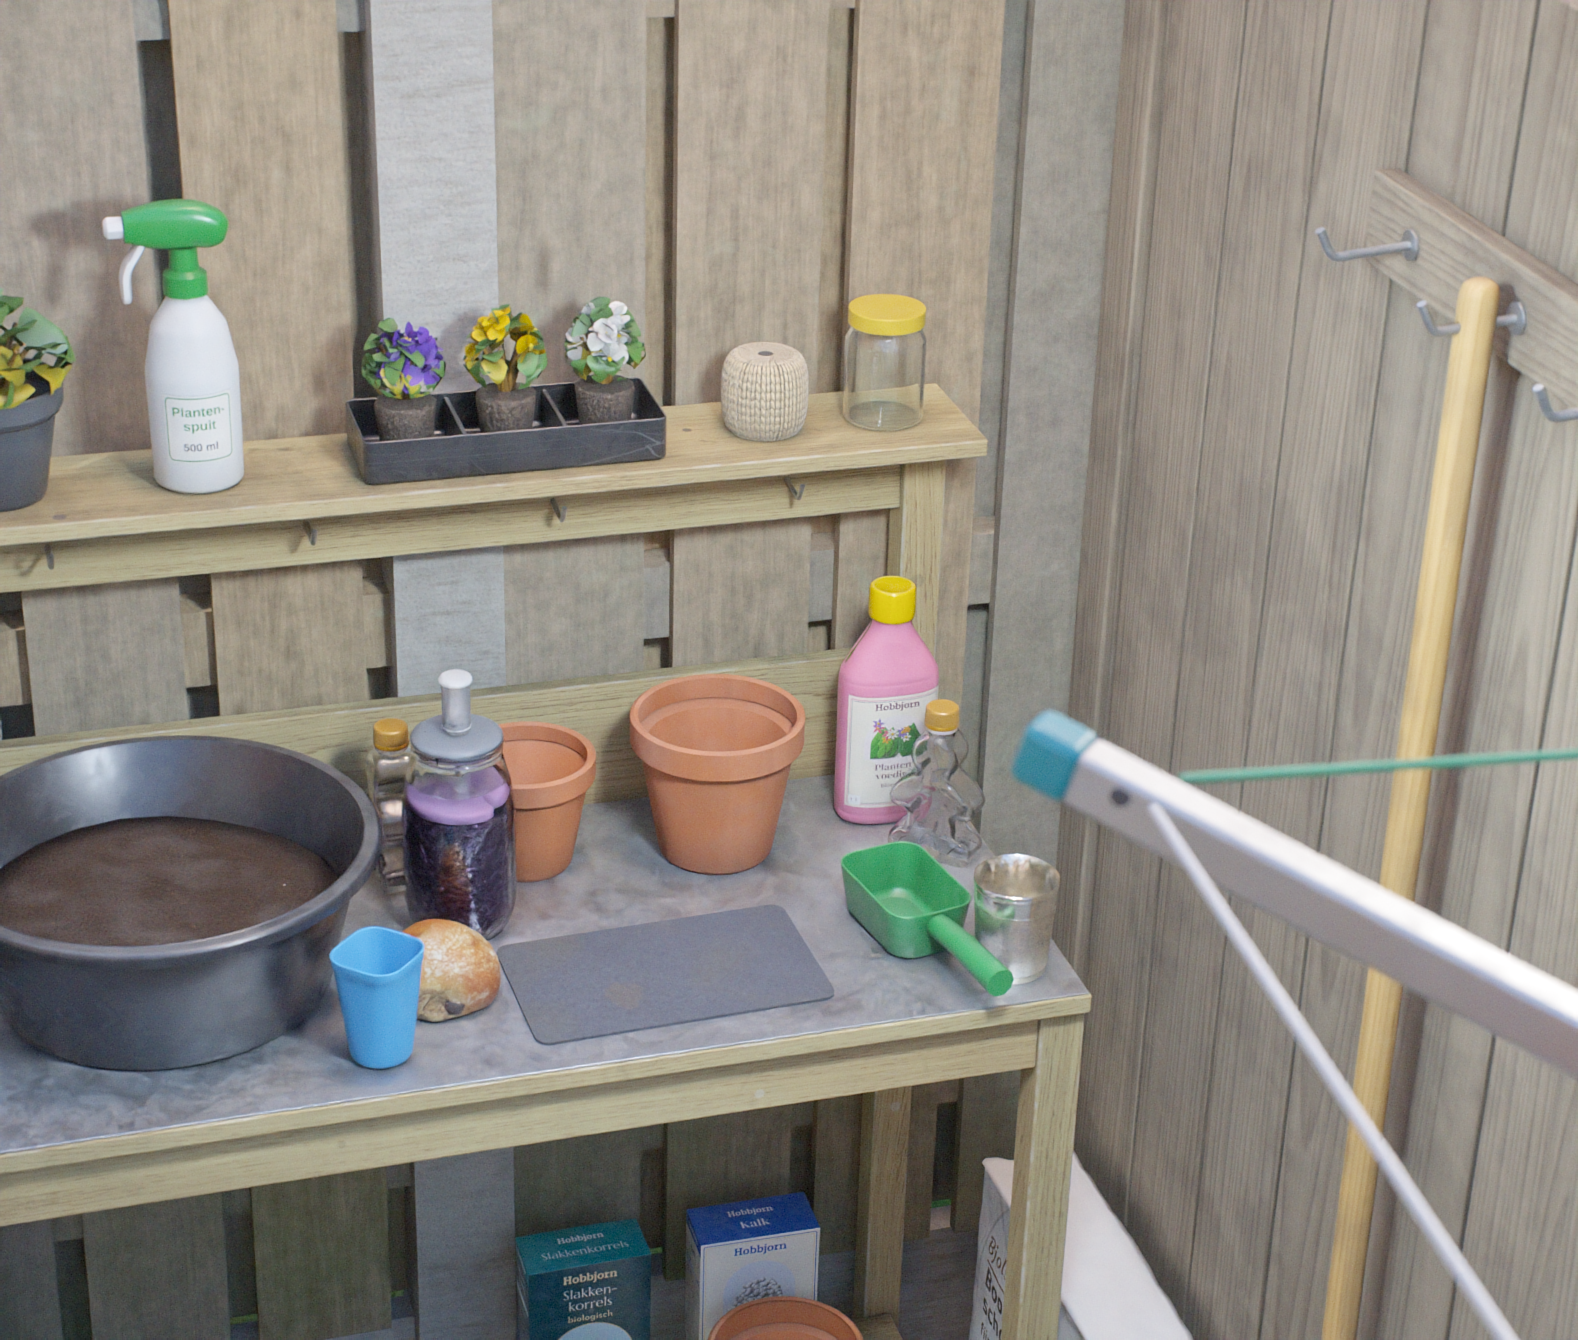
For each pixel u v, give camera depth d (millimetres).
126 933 2432
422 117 2523
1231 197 2494
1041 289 2778
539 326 2652
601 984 2518
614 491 2674
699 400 2728
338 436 2600
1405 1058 2356
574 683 2756
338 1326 3082
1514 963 1033
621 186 2616
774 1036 2461
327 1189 3002
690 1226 3030
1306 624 2442
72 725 2697
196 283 2417
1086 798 1074
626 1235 3001
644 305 2672
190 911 2471
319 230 2555
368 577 2774
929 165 2690
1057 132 2711
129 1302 2995
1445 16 2125
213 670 2729
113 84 2453
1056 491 2880
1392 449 2267
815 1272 3045
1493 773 2171
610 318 2533
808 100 2629
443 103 2523
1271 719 2526
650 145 2667
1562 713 2069
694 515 2708
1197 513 2629
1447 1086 2293
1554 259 2018
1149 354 2694
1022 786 3024
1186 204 2583
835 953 2576
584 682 2759
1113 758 1073
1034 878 2561
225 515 2459
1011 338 2795
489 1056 2425
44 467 2445
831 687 2831
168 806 2609
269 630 2709
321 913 2361
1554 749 2085
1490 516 2135
